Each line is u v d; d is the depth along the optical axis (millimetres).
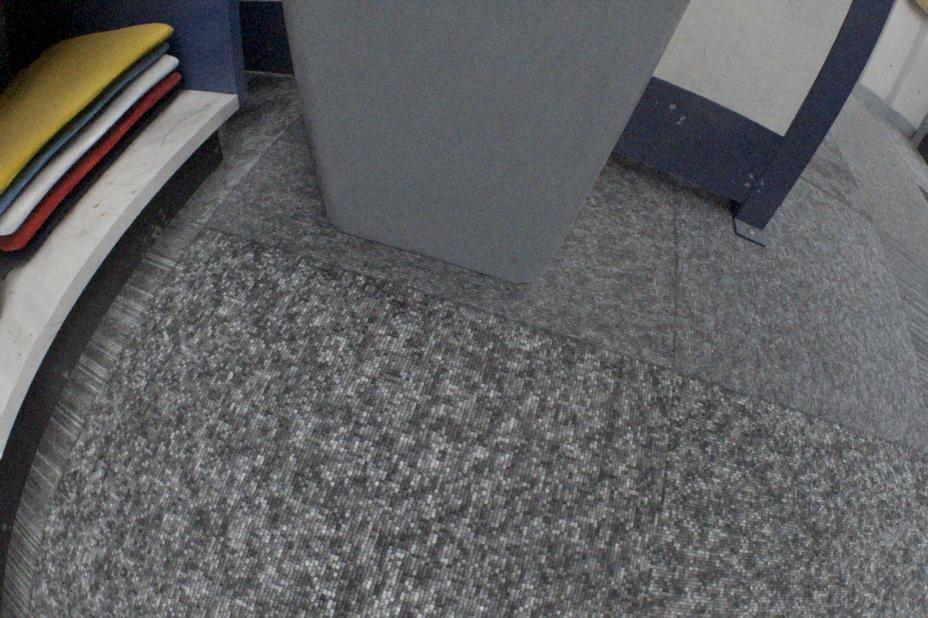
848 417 440
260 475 329
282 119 565
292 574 293
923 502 382
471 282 459
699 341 463
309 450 348
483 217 396
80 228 296
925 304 613
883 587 318
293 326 404
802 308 521
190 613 254
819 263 583
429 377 399
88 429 309
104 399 329
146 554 270
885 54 1101
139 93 324
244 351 383
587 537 342
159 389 348
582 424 396
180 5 324
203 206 465
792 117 442
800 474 393
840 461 406
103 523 271
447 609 299
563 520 348
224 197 476
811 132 441
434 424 377
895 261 657
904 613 293
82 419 312
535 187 352
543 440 383
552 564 327
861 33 310
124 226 320
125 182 330
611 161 606
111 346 357
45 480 269
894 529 361
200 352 374
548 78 270
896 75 1139
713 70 439
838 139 908
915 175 1023
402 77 296
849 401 453
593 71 257
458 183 370
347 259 452
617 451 386
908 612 293
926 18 817
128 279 399
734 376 446
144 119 362
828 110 408
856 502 379
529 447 378
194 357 371
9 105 262
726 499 372
